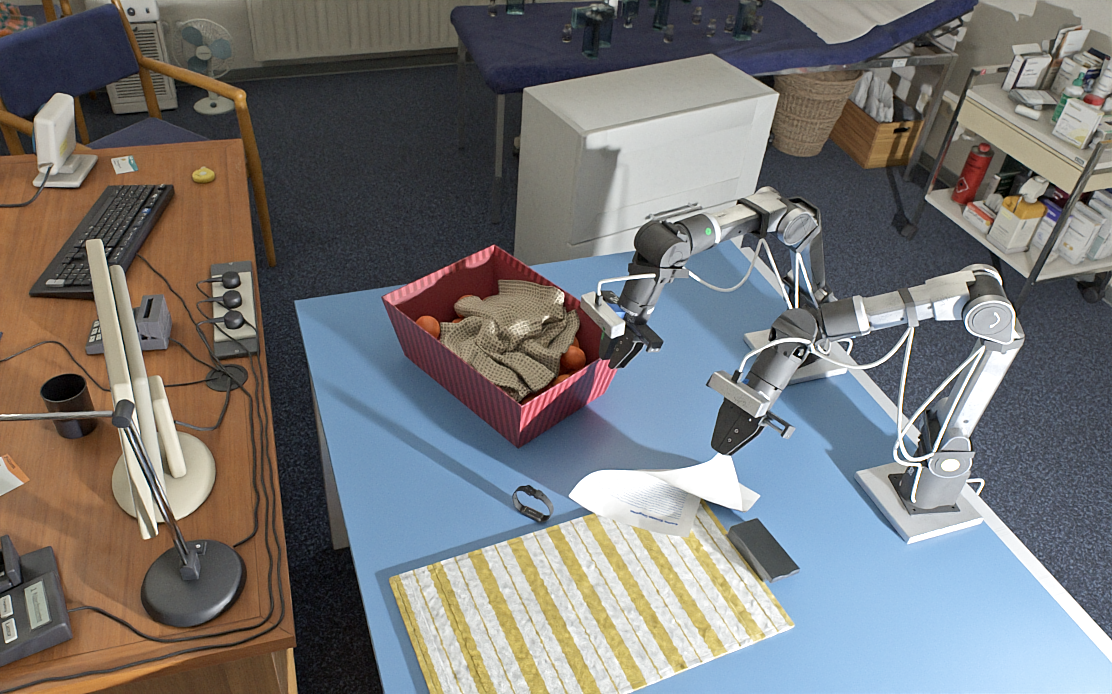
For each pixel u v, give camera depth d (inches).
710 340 71.20
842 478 60.50
